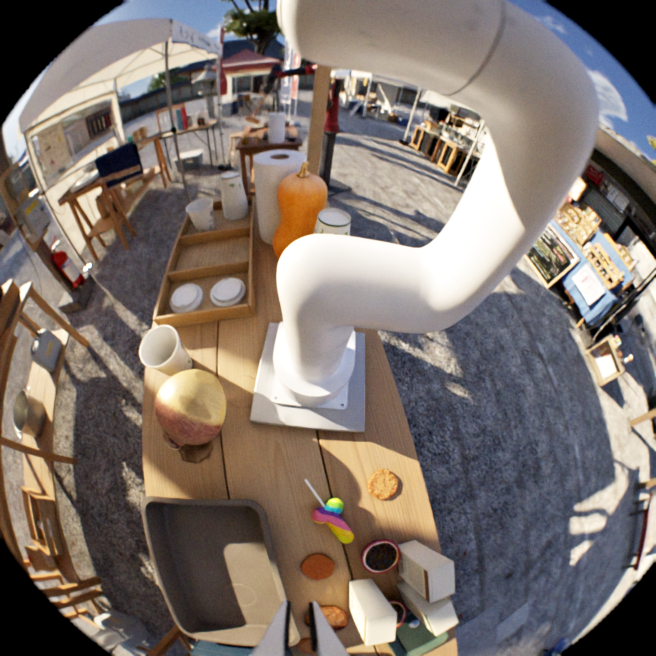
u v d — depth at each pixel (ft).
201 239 1.818
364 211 7.665
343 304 0.573
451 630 0.515
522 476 3.586
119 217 4.831
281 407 1.224
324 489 1.078
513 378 4.904
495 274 0.426
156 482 0.911
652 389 5.703
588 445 3.991
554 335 6.069
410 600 0.599
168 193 7.288
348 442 1.229
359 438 1.248
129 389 3.571
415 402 4.369
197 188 7.570
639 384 6.016
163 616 1.171
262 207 1.650
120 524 2.099
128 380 3.655
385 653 0.439
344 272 0.542
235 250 1.845
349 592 0.739
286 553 0.857
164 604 1.392
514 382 4.855
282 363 1.098
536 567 2.215
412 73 0.182
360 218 7.281
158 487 0.900
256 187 1.535
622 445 3.919
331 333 0.722
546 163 0.210
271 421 1.177
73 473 2.191
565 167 0.188
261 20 19.371
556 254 6.878
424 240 7.168
